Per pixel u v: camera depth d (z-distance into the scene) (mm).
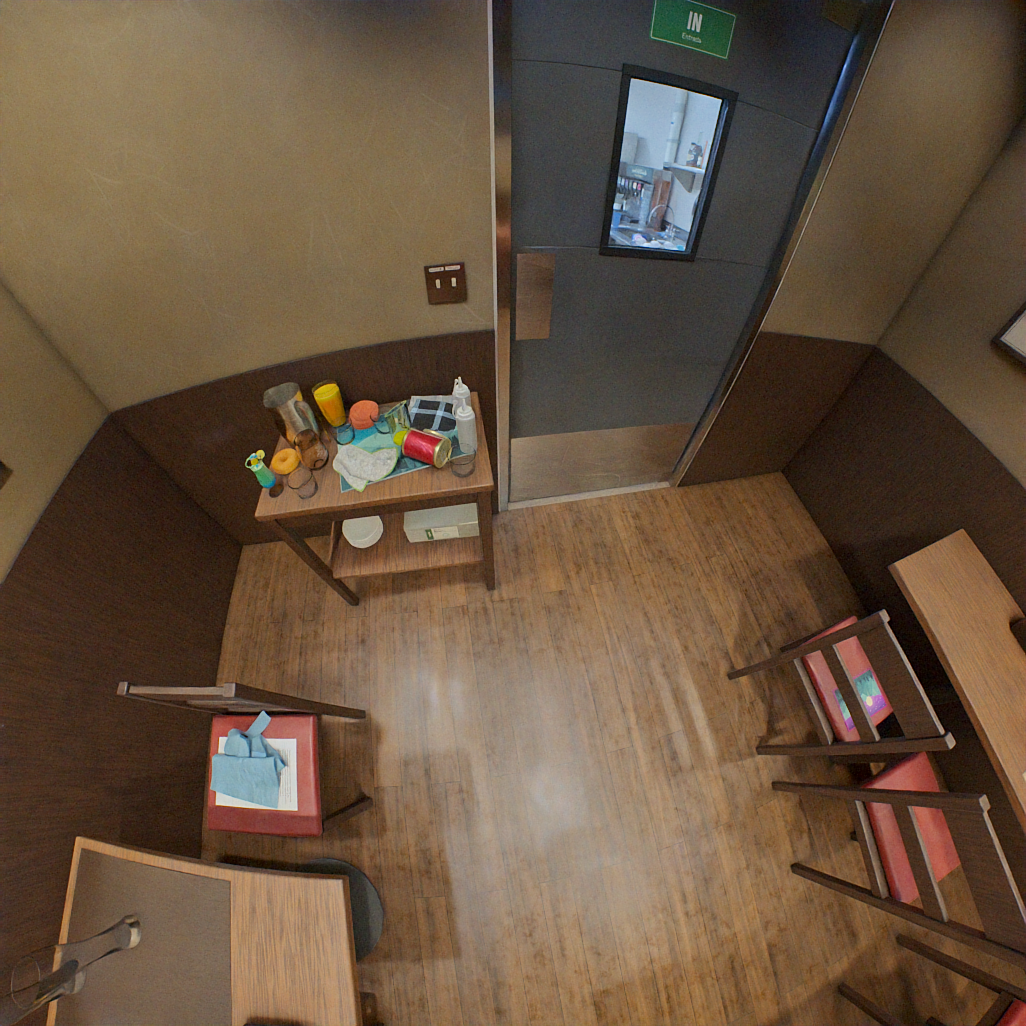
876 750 599
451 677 1384
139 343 783
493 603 1589
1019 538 671
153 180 485
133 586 959
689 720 1228
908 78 389
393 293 902
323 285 835
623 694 1320
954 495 934
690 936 709
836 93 486
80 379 782
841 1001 444
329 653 1428
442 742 1220
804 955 580
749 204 783
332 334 962
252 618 1505
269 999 286
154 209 535
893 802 521
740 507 1886
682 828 967
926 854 398
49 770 472
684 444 1734
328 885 442
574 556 1729
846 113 502
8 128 266
